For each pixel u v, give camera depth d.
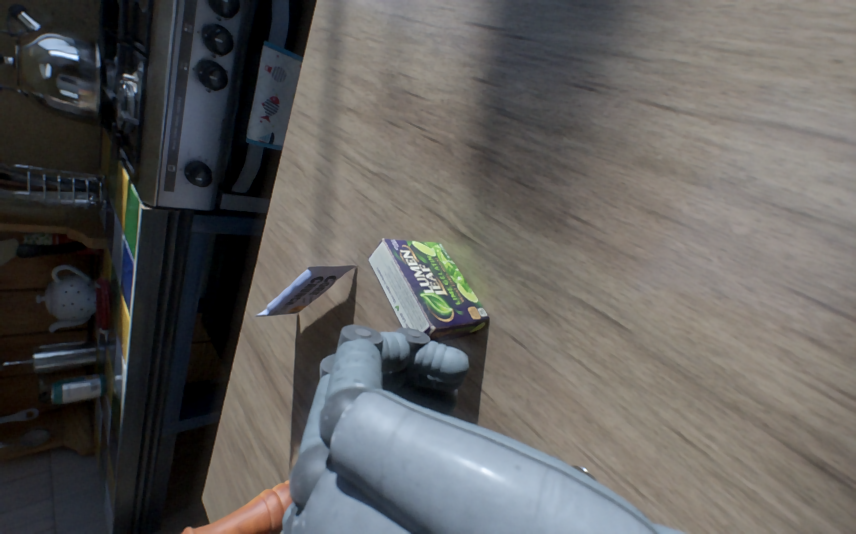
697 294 0.222
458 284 0.325
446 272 0.326
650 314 0.239
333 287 0.486
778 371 0.199
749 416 0.207
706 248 0.219
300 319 0.546
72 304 1.104
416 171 0.379
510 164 0.306
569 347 0.275
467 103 0.334
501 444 0.075
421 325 0.279
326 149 0.490
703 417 0.222
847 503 0.183
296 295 0.456
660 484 0.237
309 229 0.524
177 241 0.801
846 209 0.181
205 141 0.730
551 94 0.281
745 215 0.207
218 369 1.786
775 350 0.200
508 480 0.068
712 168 0.216
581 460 0.271
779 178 0.197
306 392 0.538
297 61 0.715
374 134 0.423
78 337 1.336
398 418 0.080
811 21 0.188
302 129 0.531
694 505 0.225
